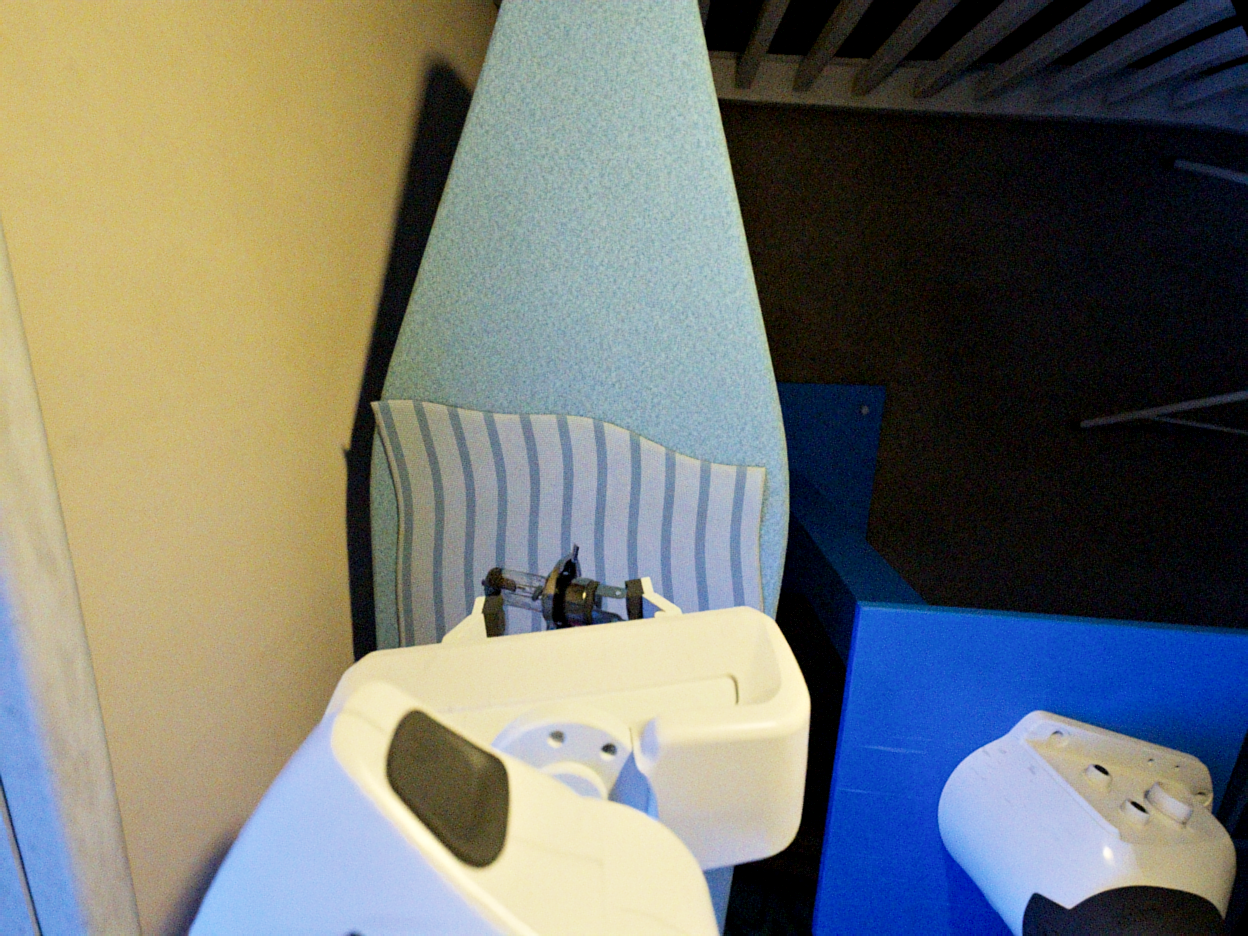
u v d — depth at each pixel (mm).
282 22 358
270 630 395
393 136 516
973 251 1104
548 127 343
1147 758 423
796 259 1146
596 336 372
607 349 373
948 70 908
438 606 438
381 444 410
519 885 95
